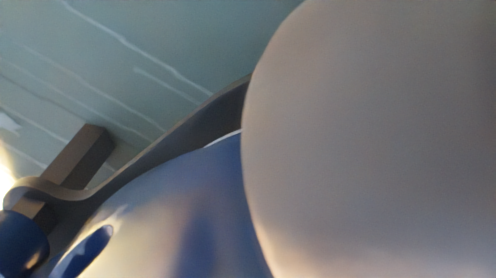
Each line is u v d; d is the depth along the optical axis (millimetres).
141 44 106
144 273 50
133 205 61
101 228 63
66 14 107
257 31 100
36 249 93
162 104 111
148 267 51
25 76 114
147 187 63
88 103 114
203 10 101
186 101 109
